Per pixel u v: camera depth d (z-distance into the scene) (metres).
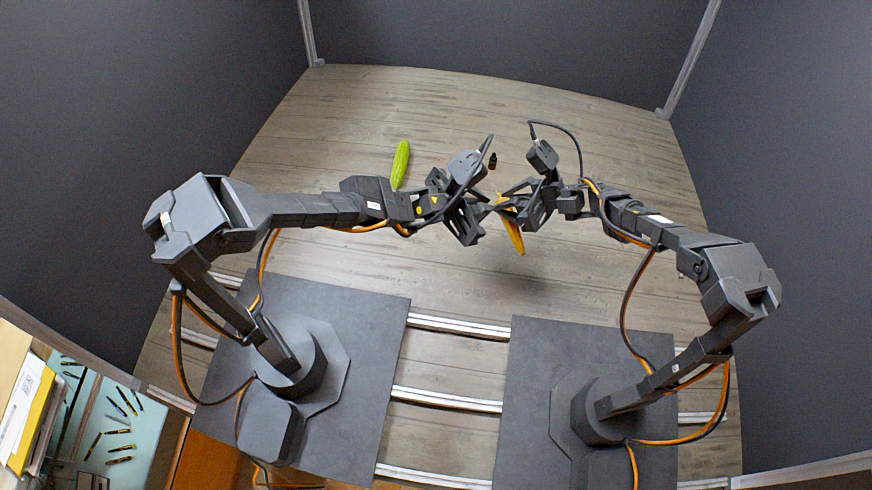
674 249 0.396
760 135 0.692
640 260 0.867
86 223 0.495
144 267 0.680
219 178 0.365
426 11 1.103
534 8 1.031
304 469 0.567
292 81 1.219
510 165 1.024
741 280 0.294
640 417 0.556
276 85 1.119
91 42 0.400
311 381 0.609
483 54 1.213
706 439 0.616
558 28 1.072
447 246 0.869
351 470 0.574
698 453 0.601
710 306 0.304
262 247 0.519
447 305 0.789
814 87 0.481
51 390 0.454
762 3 0.602
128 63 0.507
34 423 0.388
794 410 0.474
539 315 0.781
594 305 0.797
